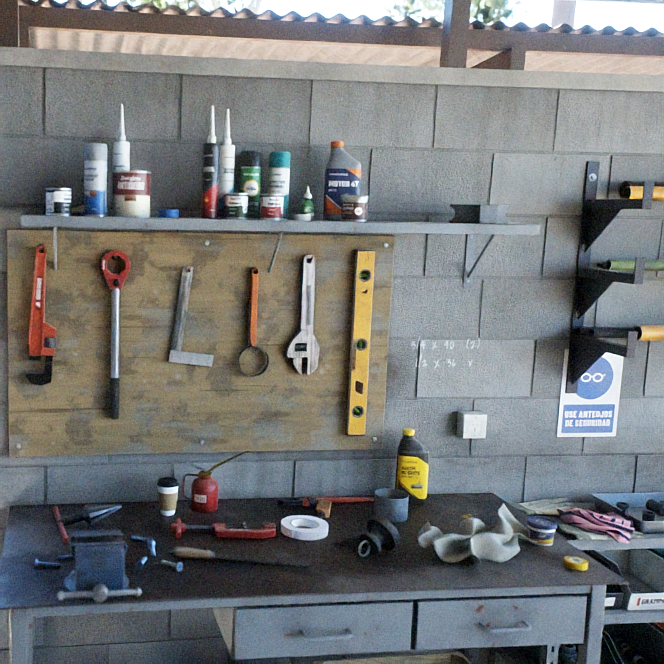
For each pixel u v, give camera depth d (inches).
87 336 104.45
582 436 116.97
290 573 88.82
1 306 103.13
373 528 94.44
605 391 116.40
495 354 113.35
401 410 112.77
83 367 104.98
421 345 111.61
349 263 107.78
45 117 100.58
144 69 100.77
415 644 88.64
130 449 107.49
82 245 102.63
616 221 112.82
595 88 109.11
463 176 108.90
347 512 107.06
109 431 106.73
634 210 112.93
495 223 101.35
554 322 113.90
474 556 91.83
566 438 116.82
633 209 112.89
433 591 88.01
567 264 112.80
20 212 101.69
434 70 105.78
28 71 99.40
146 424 107.28
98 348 104.88
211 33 108.89
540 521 99.24
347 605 86.72
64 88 100.20
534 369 114.52
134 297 104.53
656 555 113.22
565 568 92.21
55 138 101.12
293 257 106.62
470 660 117.46
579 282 113.17
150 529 99.90
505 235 110.94
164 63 101.00
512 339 113.57
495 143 108.85
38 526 100.18
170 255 104.35
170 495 103.55
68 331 104.02
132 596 82.84
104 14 106.68
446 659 112.03
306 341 107.56
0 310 103.19
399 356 111.54
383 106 106.05
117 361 104.34
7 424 105.48
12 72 99.17
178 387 107.12
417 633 88.32
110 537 82.01
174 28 108.14
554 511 112.72
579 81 108.66
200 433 108.48
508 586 87.49
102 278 103.60
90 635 111.42
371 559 92.93
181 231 104.87
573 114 109.73
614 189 112.07
